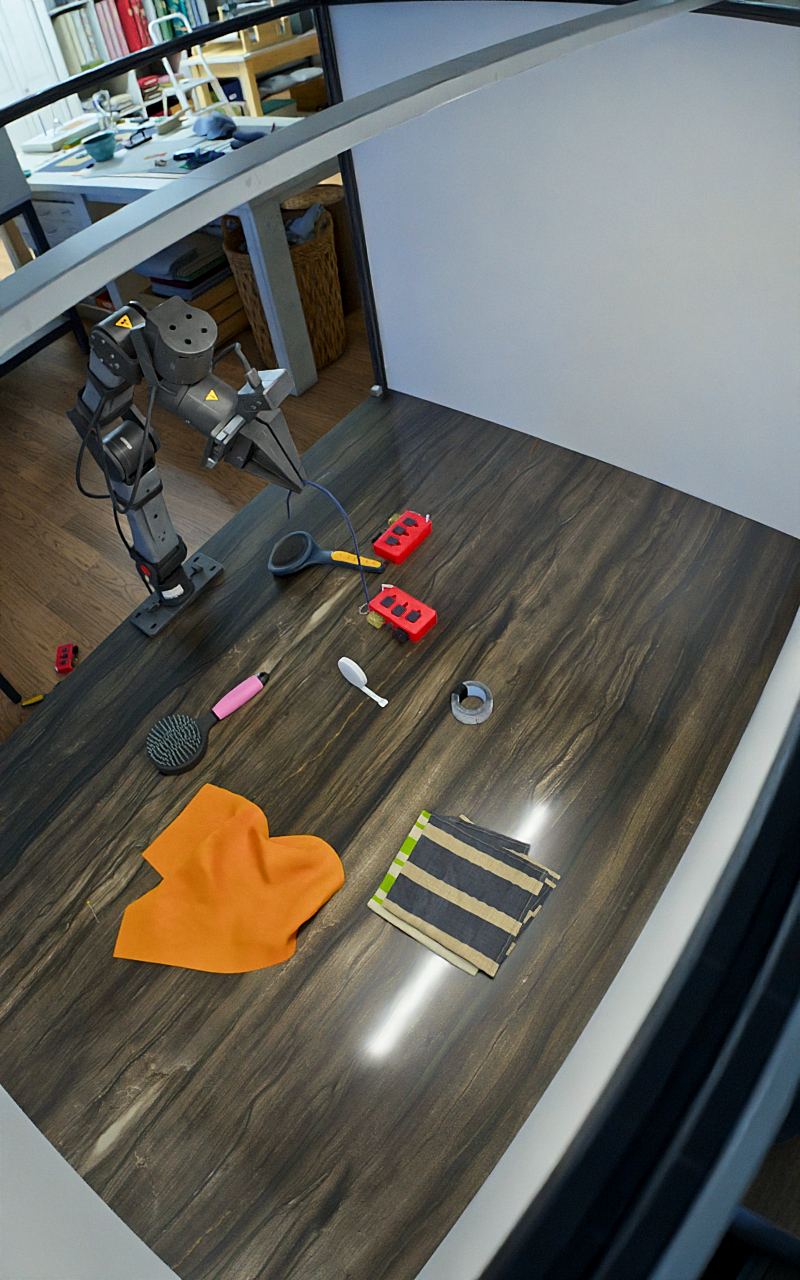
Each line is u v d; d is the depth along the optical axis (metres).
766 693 0.891
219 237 3.246
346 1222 0.716
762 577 1.189
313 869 0.987
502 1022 0.838
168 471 2.890
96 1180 0.763
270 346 3.090
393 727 1.111
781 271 0.915
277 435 0.782
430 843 0.980
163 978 0.918
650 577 1.219
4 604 2.566
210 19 6.207
